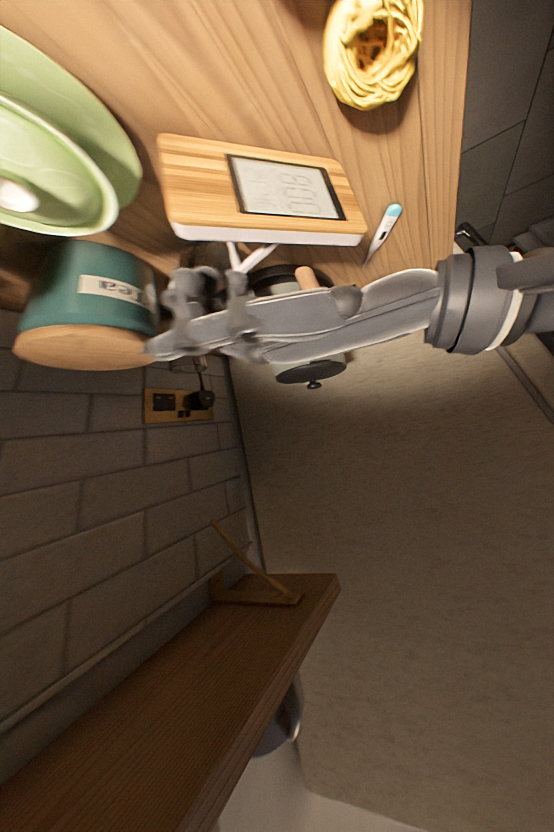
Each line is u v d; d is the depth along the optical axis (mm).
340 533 434
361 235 217
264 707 222
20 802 184
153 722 220
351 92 175
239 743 196
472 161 1058
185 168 185
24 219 173
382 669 359
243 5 146
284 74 177
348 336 113
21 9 132
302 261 371
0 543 247
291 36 161
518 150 1054
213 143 202
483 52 730
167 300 141
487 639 324
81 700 247
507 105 879
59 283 230
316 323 106
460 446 397
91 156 191
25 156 138
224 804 174
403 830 467
